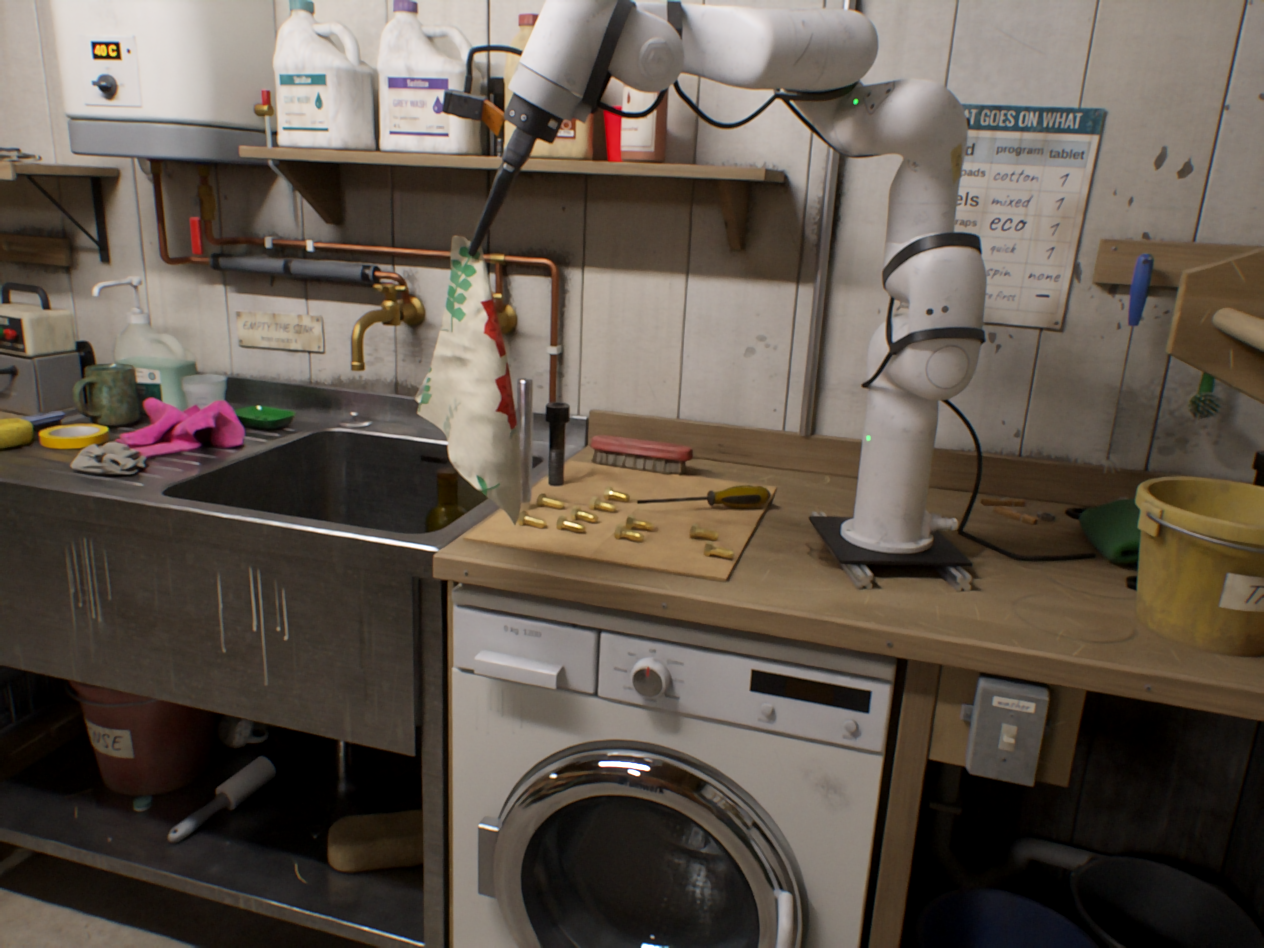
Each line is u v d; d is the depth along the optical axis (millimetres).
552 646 1325
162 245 1953
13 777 1976
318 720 1511
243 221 2030
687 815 1286
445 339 1161
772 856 1271
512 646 1344
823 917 1313
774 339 1765
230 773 2014
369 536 1391
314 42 1737
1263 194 1490
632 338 1844
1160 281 1540
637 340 1842
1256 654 1132
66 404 2057
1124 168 1534
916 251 1182
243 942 1845
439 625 1416
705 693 1273
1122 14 1483
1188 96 1486
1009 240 1601
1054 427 1663
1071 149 1542
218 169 2015
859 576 1266
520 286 1884
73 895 1947
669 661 1277
